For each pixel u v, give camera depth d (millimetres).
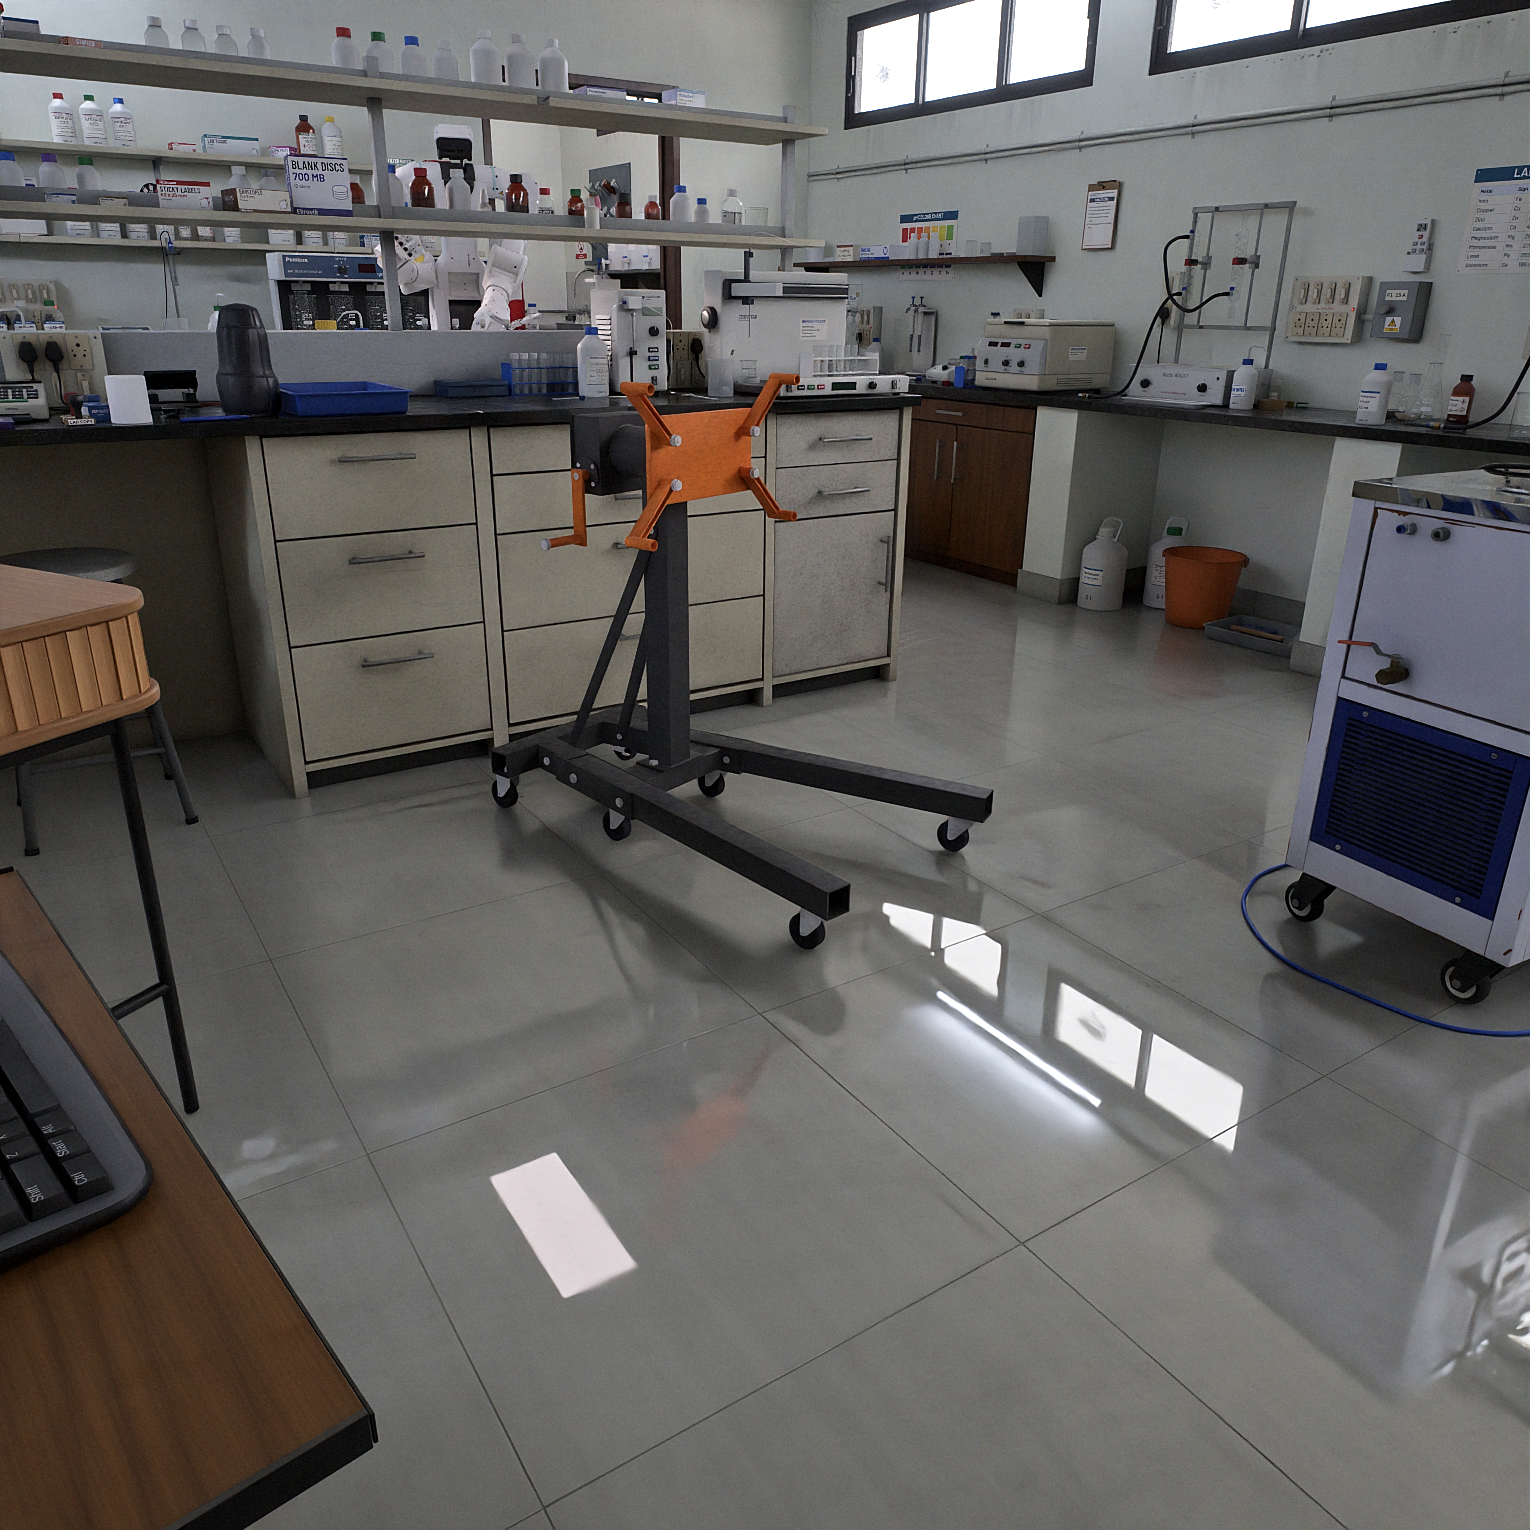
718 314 3306
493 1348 1322
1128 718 3376
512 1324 1353
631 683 2740
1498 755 1840
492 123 8259
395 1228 1490
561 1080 1777
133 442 2839
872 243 5928
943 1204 1542
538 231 3064
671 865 2460
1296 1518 1148
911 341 5700
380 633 2746
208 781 2853
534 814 2694
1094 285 4840
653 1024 1918
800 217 6304
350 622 2700
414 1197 1542
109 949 2116
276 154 4787
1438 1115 1726
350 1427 466
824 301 3465
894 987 2031
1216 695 3587
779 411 3119
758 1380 1287
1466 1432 1238
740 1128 1679
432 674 2847
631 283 7959
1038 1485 1176
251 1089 1748
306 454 2538
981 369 4791
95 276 4681
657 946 2150
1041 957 2131
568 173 8528
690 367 3486
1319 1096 1764
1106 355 4710
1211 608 4279
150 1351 502
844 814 2716
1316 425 3598
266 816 2666
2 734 1311
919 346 5659
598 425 2376
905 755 3077
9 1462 453
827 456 3296
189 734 3116
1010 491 4777
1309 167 4006
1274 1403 1268
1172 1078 1801
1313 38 3919
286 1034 1879
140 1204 583
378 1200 1536
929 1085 1777
